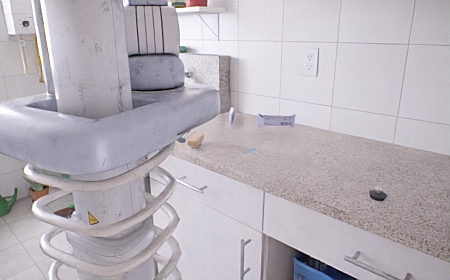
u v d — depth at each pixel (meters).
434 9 0.972
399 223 0.670
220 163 0.993
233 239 1.040
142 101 0.573
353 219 0.711
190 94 0.618
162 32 0.599
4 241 2.050
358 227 0.707
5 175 2.474
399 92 1.094
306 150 1.091
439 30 0.975
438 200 0.757
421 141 1.081
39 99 0.573
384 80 1.119
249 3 1.434
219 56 1.525
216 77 1.563
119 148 0.441
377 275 0.719
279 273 1.071
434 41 0.991
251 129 1.330
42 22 0.583
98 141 0.419
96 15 0.453
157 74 0.602
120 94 0.509
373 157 1.022
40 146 0.429
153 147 0.502
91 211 0.562
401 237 0.645
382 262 0.704
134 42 0.588
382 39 1.093
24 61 2.365
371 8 1.095
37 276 1.751
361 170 0.929
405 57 1.057
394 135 1.138
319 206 0.765
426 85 1.033
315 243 0.819
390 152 1.061
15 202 2.531
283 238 0.891
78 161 0.417
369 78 1.153
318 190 0.817
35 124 0.444
